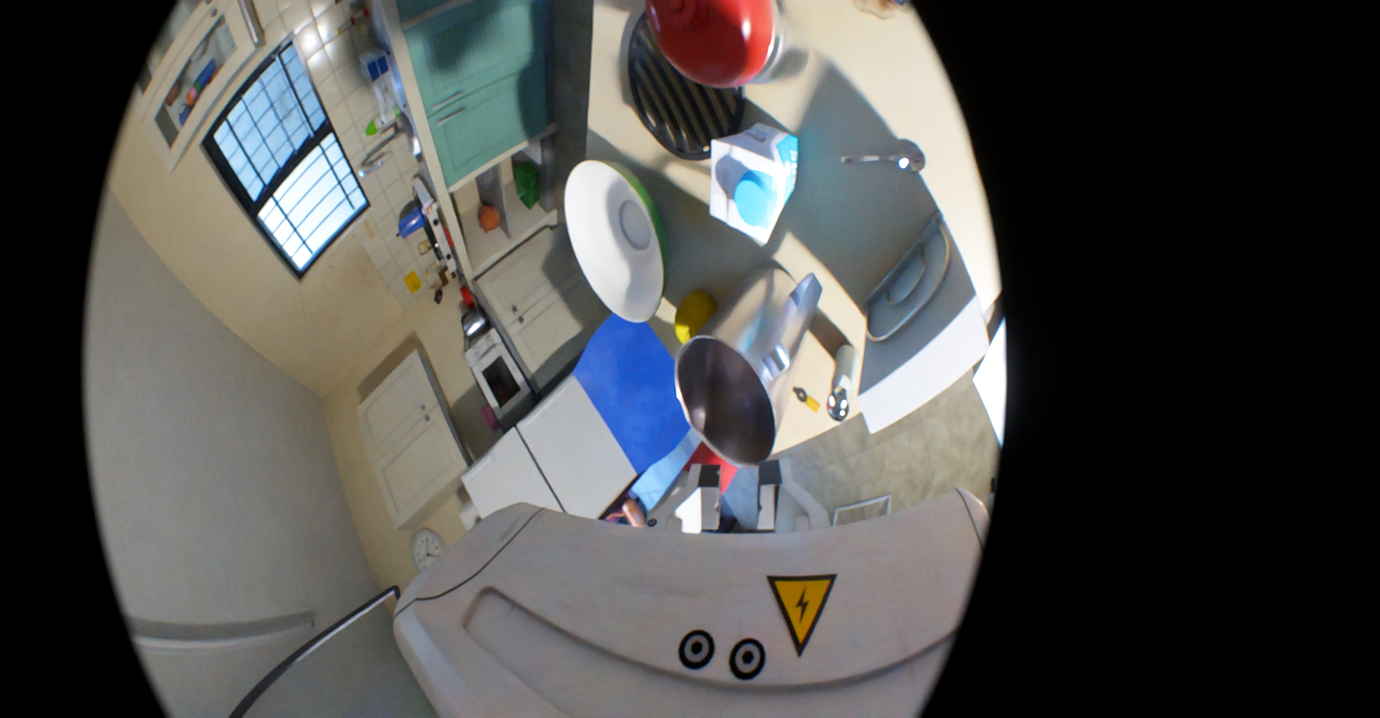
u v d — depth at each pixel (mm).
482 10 773
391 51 696
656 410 902
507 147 1424
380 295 2084
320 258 1482
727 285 349
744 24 53
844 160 110
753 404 290
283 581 828
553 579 72
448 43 813
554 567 76
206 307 779
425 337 2309
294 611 794
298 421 1634
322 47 661
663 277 366
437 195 1340
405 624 56
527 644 57
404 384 1859
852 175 109
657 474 2836
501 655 55
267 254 1086
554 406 1406
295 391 1732
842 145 106
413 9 608
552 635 58
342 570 1381
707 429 308
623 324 982
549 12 953
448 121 1090
